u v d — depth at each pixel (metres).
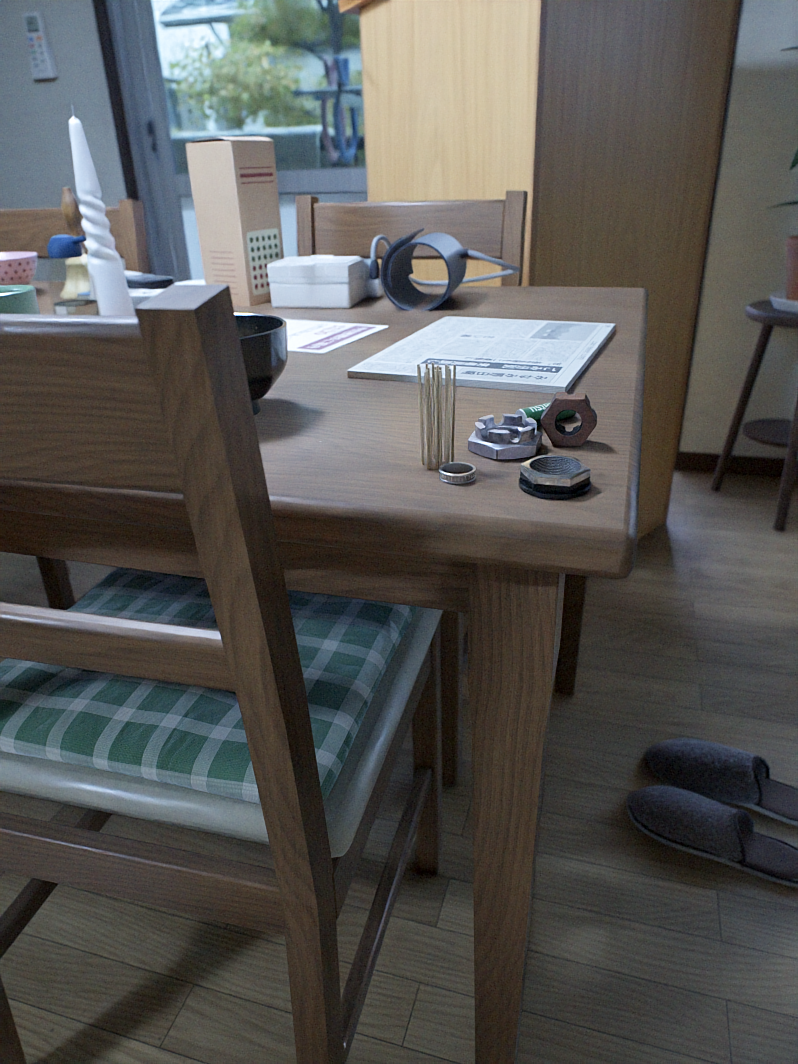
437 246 0.978
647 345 1.655
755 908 0.977
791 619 1.571
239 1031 0.860
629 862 1.047
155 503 0.478
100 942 0.965
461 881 1.028
